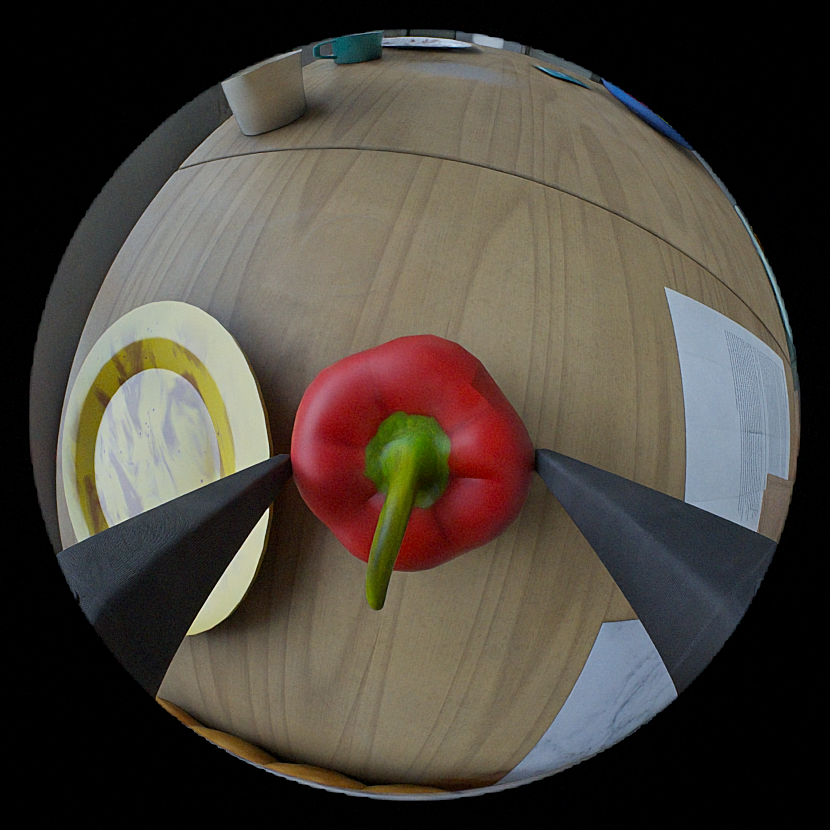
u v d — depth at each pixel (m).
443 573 0.153
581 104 0.250
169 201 0.194
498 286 0.181
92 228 0.342
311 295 0.176
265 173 0.196
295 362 0.169
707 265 0.200
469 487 0.100
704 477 0.164
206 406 0.159
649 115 0.219
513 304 0.179
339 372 0.099
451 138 0.208
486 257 0.184
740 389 0.178
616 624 0.146
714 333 0.185
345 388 0.097
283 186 0.193
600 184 0.206
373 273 0.180
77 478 0.134
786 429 0.176
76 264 0.344
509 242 0.187
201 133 0.546
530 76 0.263
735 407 0.174
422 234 0.186
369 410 0.099
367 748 0.127
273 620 0.144
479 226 0.189
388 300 0.177
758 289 0.209
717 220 0.224
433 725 0.134
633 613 0.148
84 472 0.141
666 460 0.166
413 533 0.100
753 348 0.187
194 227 0.186
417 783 0.117
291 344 0.171
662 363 0.177
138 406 0.157
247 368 0.145
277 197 0.191
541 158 0.208
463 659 0.144
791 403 0.184
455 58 0.267
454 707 0.137
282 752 0.120
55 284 0.267
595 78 1.075
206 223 0.187
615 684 0.136
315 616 0.146
